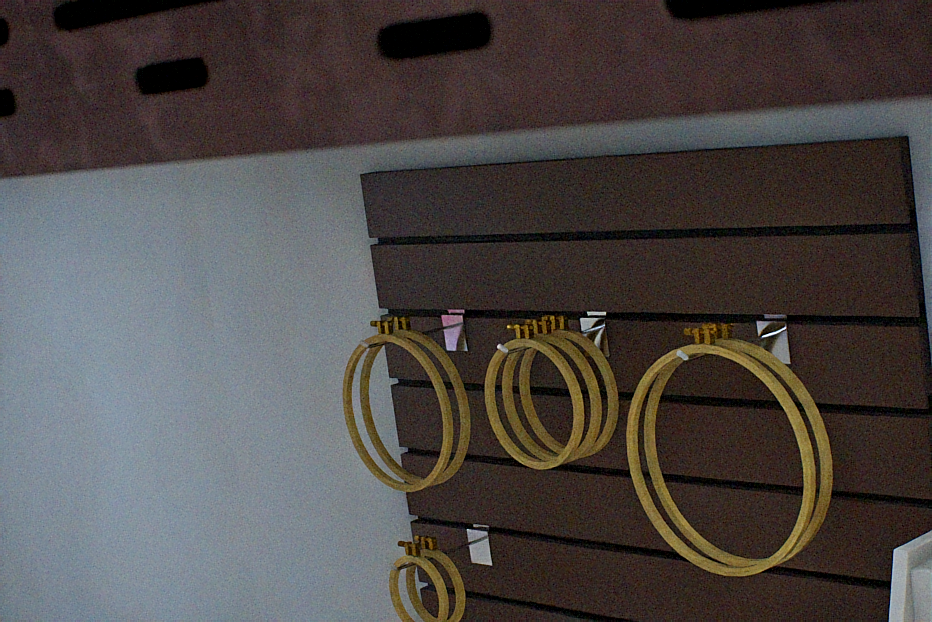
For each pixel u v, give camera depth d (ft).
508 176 7.653
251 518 9.675
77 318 10.584
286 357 9.156
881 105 6.311
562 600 7.934
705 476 7.181
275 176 8.924
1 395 11.469
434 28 2.196
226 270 9.386
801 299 6.663
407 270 8.248
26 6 2.846
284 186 8.887
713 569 6.664
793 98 1.815
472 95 2.151
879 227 6.412
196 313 9.666
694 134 6.952
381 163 8.324
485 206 7.791
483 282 7.896
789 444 6.839
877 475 6.568
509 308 7.809
